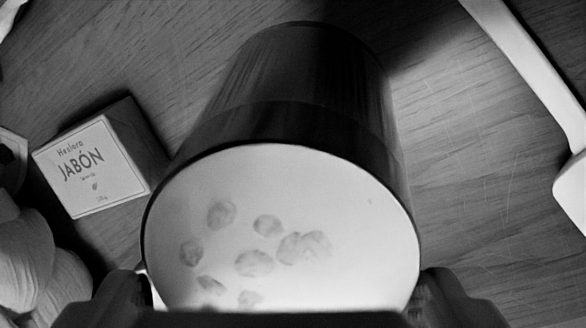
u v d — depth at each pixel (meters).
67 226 0.449
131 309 0.126
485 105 0.272
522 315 0.328
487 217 0.303
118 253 0.440
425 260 0.333
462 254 0.322
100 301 0.125
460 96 0.275
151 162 0.351
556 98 0.248
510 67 0.258
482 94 0.270
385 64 0.281
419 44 0.269
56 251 0.444
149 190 0.343
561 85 0.244
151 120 0.355
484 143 0.283
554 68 0.244
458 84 0.272
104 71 0.349
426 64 0.273
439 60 0.270
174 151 0.361
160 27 0.317
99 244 0.443
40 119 0.395
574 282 0.303
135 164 0.337
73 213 0.384
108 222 0.424
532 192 0.286
